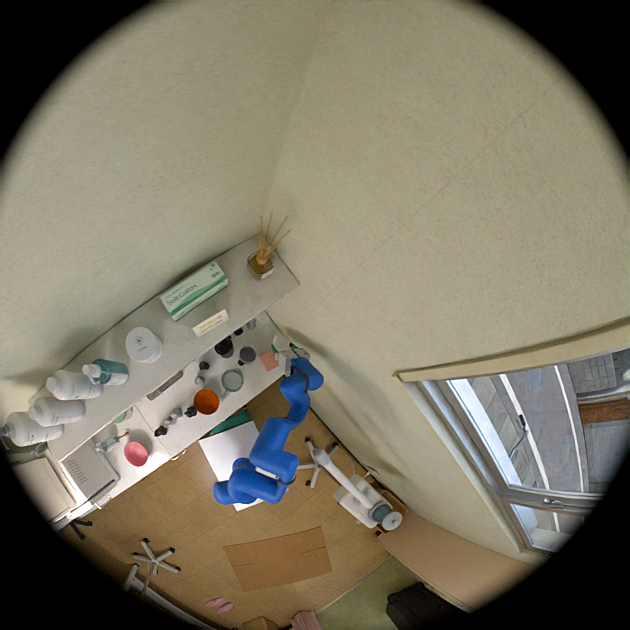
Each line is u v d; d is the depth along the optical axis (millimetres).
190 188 404
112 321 553
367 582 1507
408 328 509
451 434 618
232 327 687
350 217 459
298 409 849
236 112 312
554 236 195
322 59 267
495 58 125
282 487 608
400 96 240
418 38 163
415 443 805
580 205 150
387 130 290
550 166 158
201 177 400
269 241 787
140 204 341
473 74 156
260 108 334
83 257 316
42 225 198
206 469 1573
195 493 1473
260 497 604
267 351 1212
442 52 160
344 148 366
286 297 946
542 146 153
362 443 1395
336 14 191
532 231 217
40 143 118
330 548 1592
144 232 406
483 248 287
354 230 472
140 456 867
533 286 249
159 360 595
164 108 221
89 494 506
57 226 225
